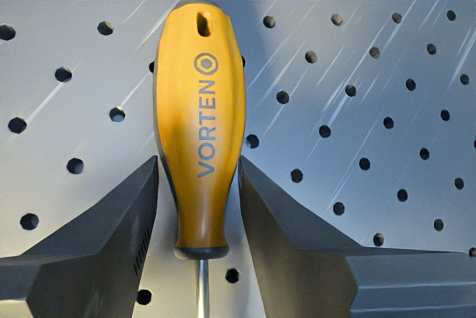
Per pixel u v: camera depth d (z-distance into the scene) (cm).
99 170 12.7
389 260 5.4
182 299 13.0
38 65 12.6
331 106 15.5
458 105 17.4
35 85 12.5
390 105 16.4
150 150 13.3
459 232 16.6
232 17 14.7
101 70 13.1
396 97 16.5
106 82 13.1
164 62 11.2
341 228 15.0
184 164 10.8
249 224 11.1
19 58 12.4
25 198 12.0
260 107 14.6
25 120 12.3
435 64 17.3
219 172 11.0
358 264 5.3
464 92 17.6
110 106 13.1
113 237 7.8
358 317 5.2
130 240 9.2
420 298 5.2
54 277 5.4
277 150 14.6
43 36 12.7
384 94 16.3
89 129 12.8
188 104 10.6
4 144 12.0
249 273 13.8
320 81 15.5
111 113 13.5
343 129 15.6
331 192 15.1
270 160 14.5
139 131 13.3
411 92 16.8
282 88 15.0
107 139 12.9
